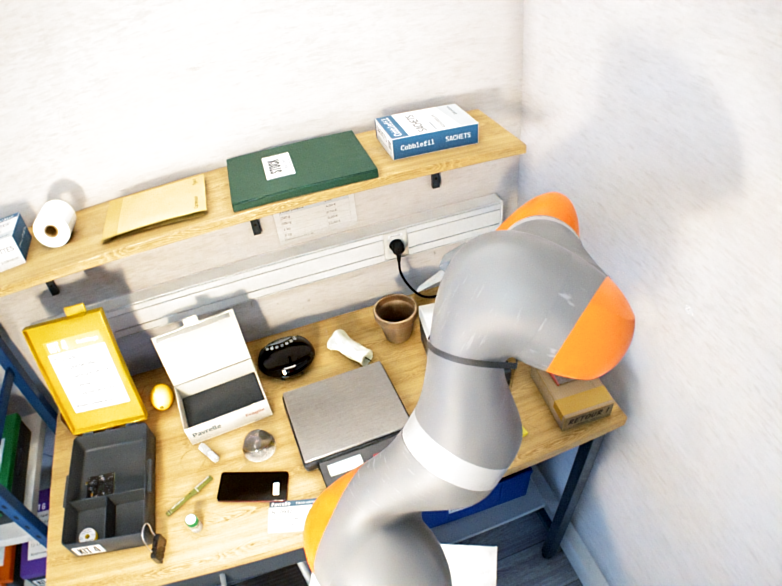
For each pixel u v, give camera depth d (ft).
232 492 3.675
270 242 4.546
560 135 4.064
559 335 1.753
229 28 3.377
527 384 4.207
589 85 3.498
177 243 4.256
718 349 2.982
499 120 4.511
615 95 3.269
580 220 4.162
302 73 3.748
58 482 3.821
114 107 3.430
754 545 2.893
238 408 4.235
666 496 3.848
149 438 3.947
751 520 2.903
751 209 2.465
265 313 4.990
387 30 3.736
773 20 1.940
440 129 3.716
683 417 3.467
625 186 3.482
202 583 3.497
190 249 4.330
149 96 3.475
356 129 4.164
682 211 3.003
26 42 2.933
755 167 2.357
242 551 3.349
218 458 3.911
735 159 2.473
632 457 4.251
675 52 2.627
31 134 3.311
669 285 3.313
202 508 3.617
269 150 3.957
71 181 3.630
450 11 3.777
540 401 4.066
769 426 2.654
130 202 3.608
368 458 3.738
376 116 4.147
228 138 3.870
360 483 2.179
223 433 4.119
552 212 2.897
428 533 2.246
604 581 5.187
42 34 2.945
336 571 2.101
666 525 3.911
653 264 3.423
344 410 4.014
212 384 4.424
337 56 3.749
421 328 4.505
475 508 5.656
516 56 4.173
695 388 3.278
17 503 3.422
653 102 2.948
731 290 2.764
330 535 2.184
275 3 3.371
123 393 3.945
